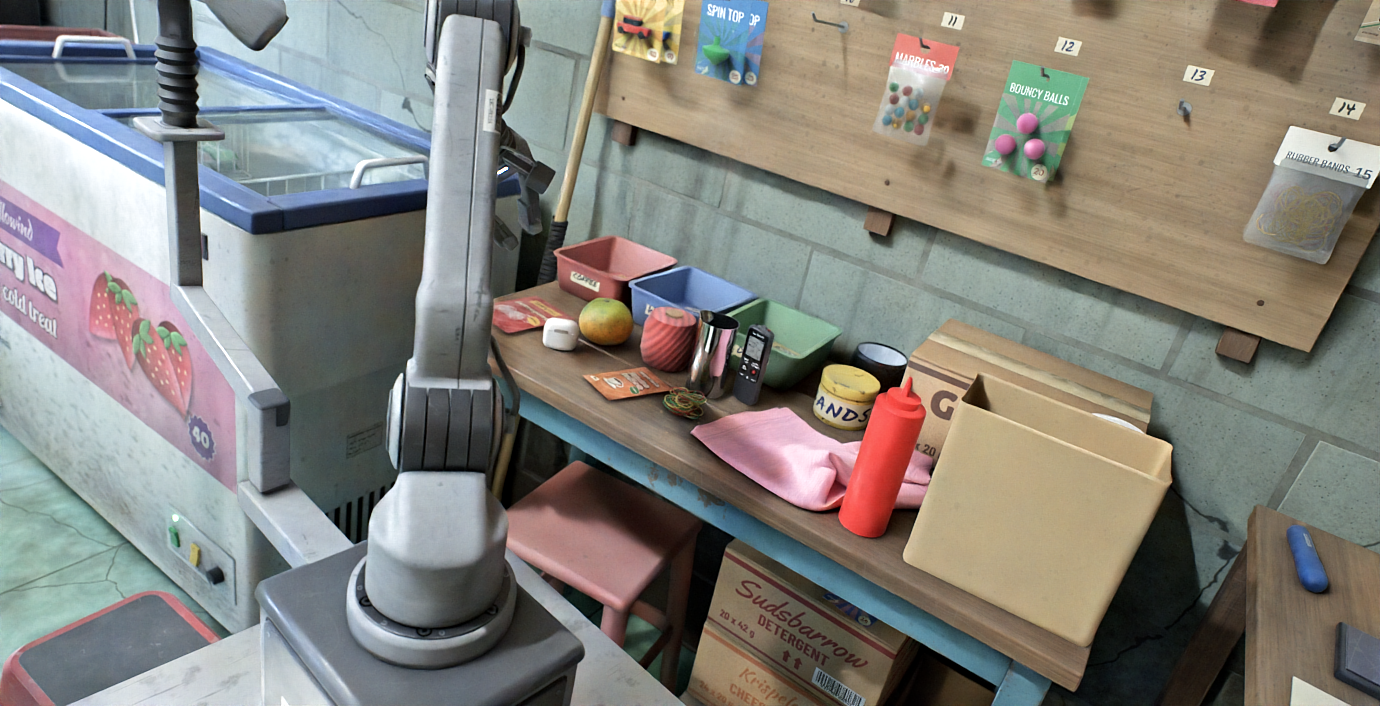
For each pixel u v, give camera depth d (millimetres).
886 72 1223
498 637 631
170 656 1242
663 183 1517
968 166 1192
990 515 863
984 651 899
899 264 1316
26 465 1866
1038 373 1097
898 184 1253
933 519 895
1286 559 973
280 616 621
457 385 619
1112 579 820
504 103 648
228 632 1572
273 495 736
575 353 1225
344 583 659
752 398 1175
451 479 615
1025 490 839
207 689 796
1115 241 1114
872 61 1230
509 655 627
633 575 1285
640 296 1331
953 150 1198
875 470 920
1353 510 1071
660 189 1526
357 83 1898
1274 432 1097
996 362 1103
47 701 1142
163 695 782
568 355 1214
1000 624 861
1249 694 772
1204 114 1028
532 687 614
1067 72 1097
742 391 1183
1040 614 865
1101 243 1124
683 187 1496
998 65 1140
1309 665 802
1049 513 833
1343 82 950
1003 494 851
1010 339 1251
